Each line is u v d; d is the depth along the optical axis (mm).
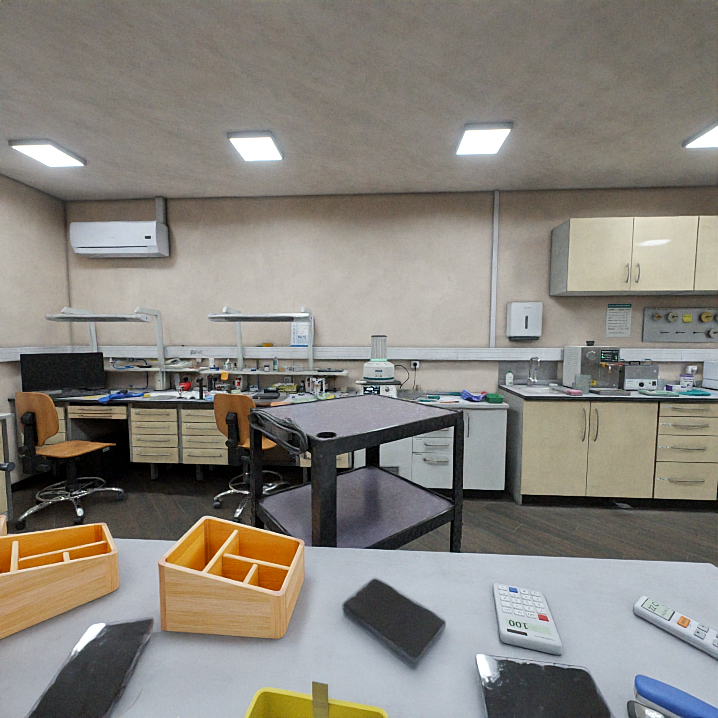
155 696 527
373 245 3259
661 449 2631
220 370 3290
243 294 3370
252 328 3388
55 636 631
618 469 2662
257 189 3135
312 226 3283
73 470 2640
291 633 639
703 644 601
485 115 2078
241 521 2502
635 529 2413
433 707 512
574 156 2547
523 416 2685
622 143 2374
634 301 3146
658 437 2626
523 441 2693
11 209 2934
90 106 2007
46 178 2928
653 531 2389
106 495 2904
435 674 562
